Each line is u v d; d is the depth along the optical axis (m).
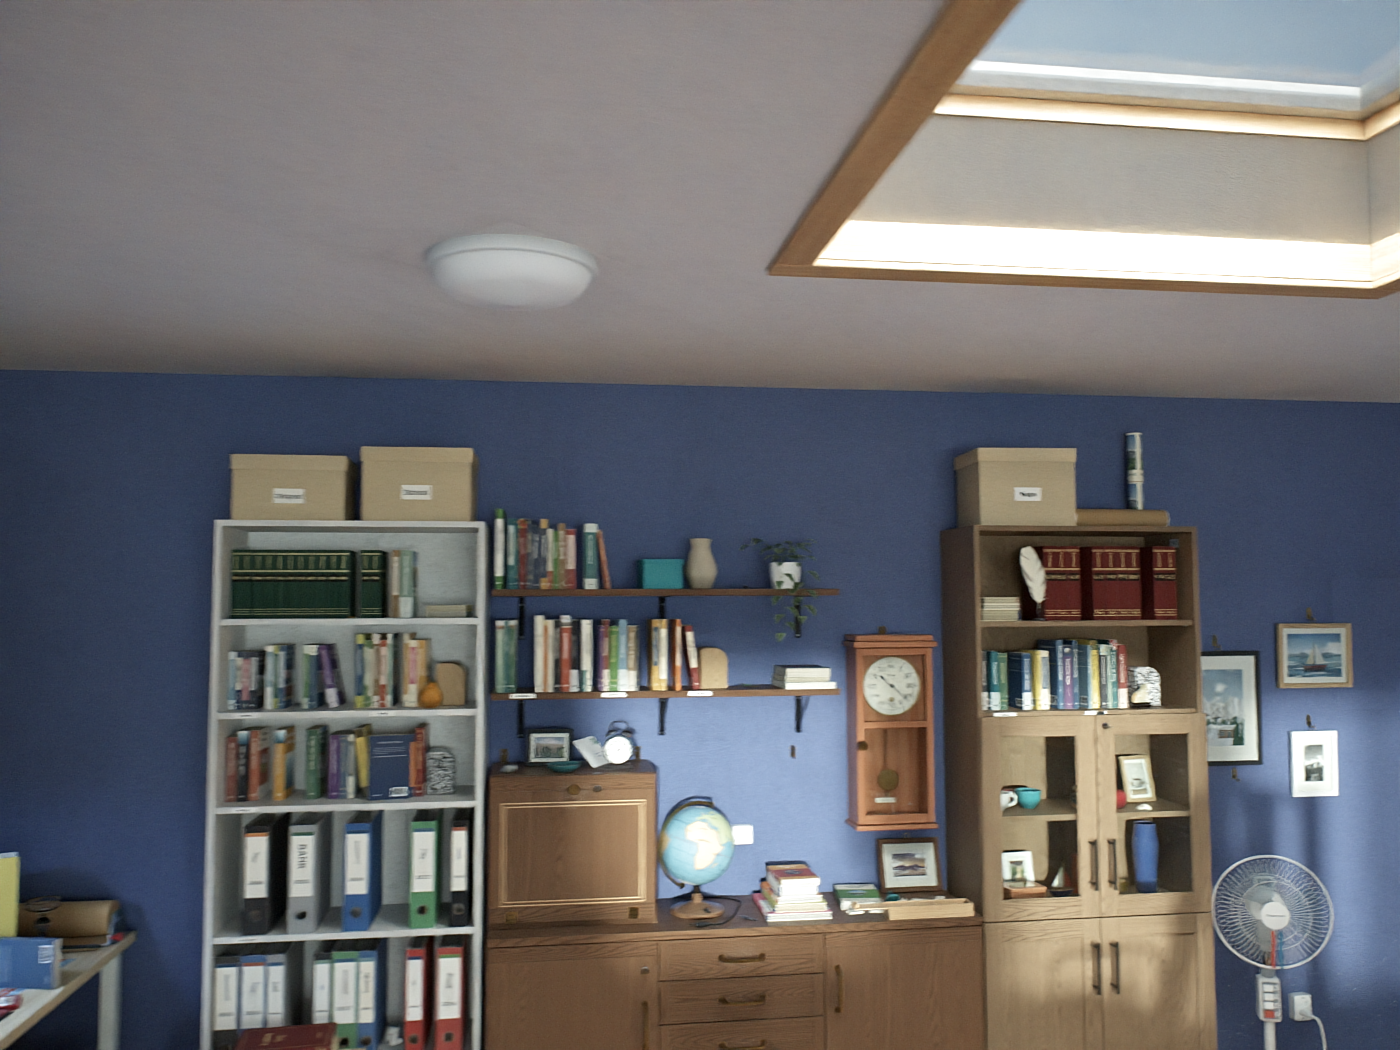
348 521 3.406
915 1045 3.491
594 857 3.458
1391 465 4.286
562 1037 3.344
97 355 3.413
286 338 3.204
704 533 3.894
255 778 3.428
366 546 3.716
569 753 3.656
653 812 3.493
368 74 1.602
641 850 3.479
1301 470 4.231
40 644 3.568
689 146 1.861
